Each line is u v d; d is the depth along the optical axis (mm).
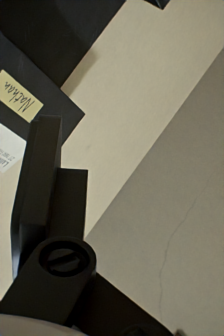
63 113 701
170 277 2368
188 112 2510
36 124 156
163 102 1006
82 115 735
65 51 723
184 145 2481
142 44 855
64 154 854
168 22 876
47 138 150
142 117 977
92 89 819
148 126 1011
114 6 749
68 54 731
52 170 141
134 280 2404
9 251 881
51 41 692
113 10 752
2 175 766
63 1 669
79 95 803
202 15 945
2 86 591
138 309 123
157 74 937
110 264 2447
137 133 994
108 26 767
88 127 865
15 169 781
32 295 116
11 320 94
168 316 2334
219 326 2271
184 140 2486
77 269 124
